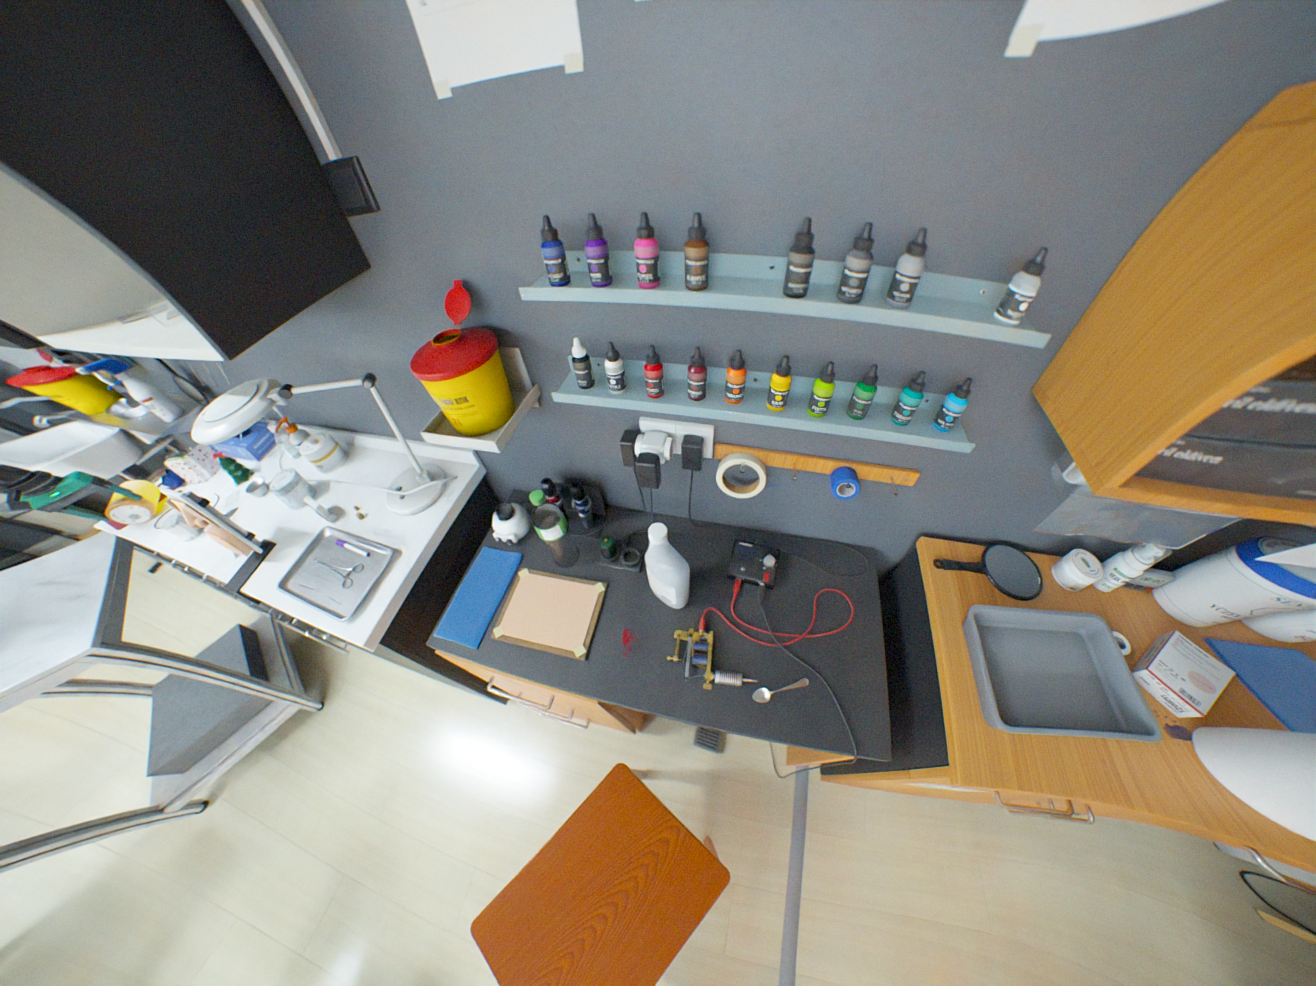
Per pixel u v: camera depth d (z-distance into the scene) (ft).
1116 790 1.522
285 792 3.812
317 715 4.435
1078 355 1.374
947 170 1.159
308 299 1.671
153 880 3.330
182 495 2.047
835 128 1.161
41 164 0.924
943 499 2.372
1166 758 1.581
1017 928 2.888
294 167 1.446
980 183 1.156
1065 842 3.238
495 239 1.744
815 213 1.388
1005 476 2.102
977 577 2.357
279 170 1.392
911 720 2.284
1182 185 0.995
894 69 0.995
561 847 2.335
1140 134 0.943
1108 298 1.228
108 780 3.899
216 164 1.193
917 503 2.458
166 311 1.841
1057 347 1.487
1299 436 0.975
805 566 2.854
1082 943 2.815
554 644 2.523
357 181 1.579
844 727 2.137
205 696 3.811
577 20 1.058
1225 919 2.910
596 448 2.795
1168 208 1.024
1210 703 1.624
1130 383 1.125
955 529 2.560
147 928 3.140
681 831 2.388
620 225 1.590
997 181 1.134
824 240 1.454
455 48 1.158
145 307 1.936
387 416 2.512
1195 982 2.723
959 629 2.149
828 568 2.831
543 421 2.700
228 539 2.366
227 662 4.097
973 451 2.034
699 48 1.070
